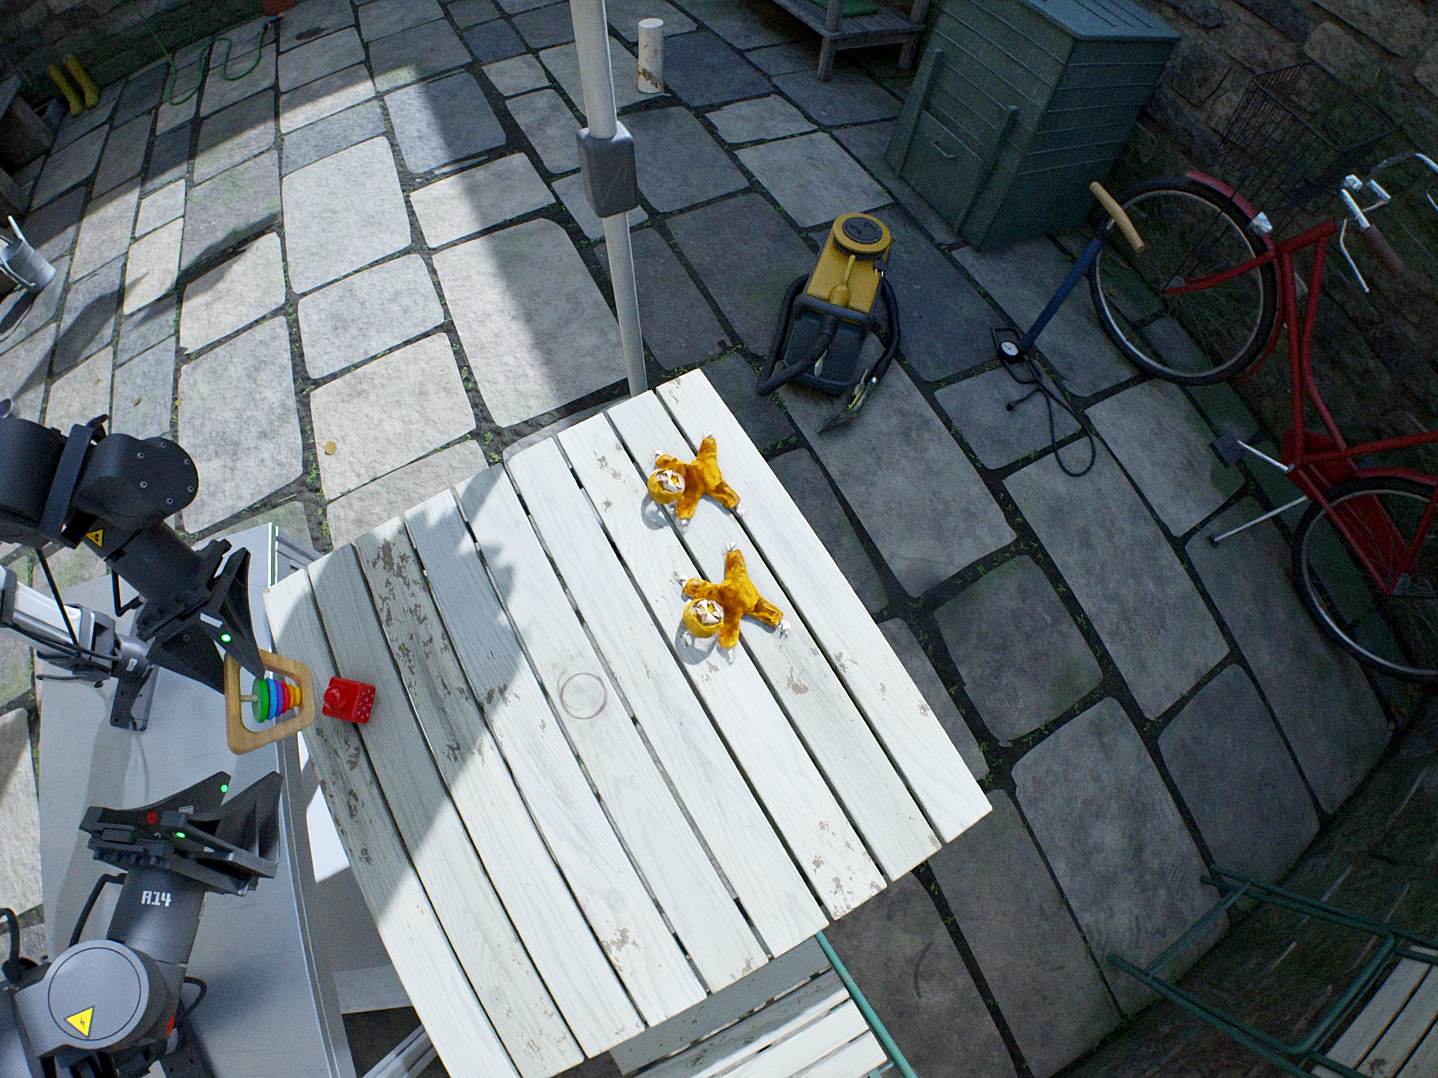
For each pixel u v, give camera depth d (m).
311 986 0.552
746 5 2.596
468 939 0.559
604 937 0.565
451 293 1.787
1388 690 1.351
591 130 0.642
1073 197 1.810
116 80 2.667
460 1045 0.517
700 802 0.617
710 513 0.735
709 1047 0.730
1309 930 0.964
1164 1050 0.933
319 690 0.648
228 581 0.416
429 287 1.798
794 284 1.753
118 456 0.302
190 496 0.353
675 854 0.597
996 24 1.359
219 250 1.913
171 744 0.641
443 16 2.600
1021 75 1.388
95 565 1.439
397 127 2.167
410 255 1.857
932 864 1.228
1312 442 1.272
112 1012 0.196
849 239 1.367
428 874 0.581
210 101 2.395
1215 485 1.589
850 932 1.177
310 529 1.491
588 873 0.588
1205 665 1.388
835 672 0.696
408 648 0.669
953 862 1.228
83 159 2.297
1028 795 1.280
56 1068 0.194
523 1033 0.525
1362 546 1.230
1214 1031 0.900
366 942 0.932
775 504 0.740
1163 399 1.698
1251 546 1.517
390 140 2.130
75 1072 0.203
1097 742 1.321
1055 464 1.594
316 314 1.766
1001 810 1.269
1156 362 1.756
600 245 1.862
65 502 0.293
